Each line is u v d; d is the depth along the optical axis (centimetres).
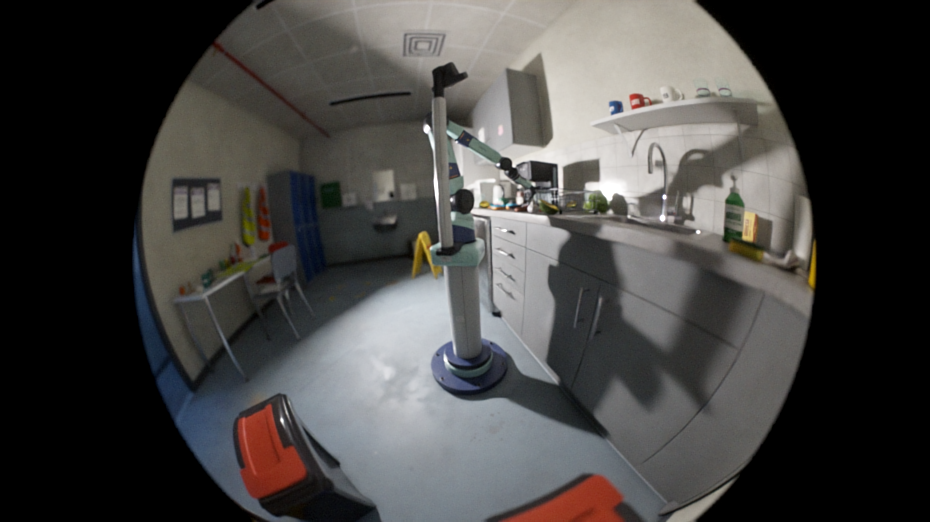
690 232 52.0
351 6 44.1
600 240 57.6
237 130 89.8
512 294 128.8
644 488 22.9
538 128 146.4
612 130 81.9
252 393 60.4
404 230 371.2
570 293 75.1
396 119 300.6
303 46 62.4
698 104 26.0
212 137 52.8
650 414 34.7
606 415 52.8
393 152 324.8
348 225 335.0
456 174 82.4
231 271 89.1
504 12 78.9
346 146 292.9
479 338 106.6
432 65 159.2
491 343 130.5
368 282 261.3
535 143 149.5
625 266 49.1
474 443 66.7
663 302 37.1
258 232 165.7
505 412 82.7
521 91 132.6
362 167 314.8
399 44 112.0
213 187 76.1
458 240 89.7
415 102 248.4
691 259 26.8
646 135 67.5
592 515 10.9
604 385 56.3
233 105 63.8
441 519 30.5
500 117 152.9
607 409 52.9
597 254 59.6
